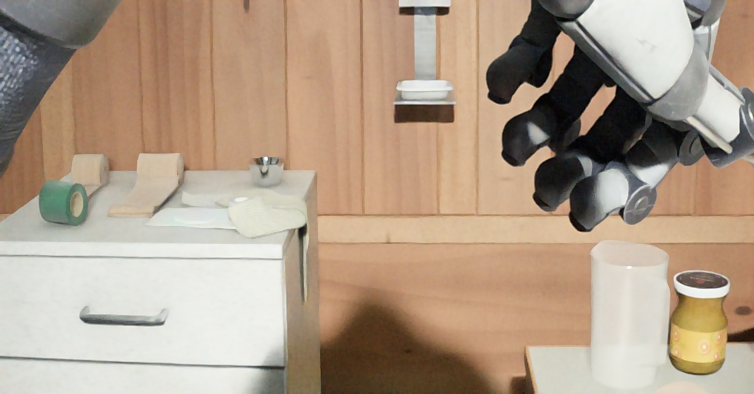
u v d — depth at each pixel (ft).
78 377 4.975
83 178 5.873
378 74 6.210
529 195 6.301
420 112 6.240
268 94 6.267
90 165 5.873
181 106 6.309
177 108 6.313
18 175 6.449
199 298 4.860
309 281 5.897
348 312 6.501
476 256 6.390
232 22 6.195
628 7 0.830
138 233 4.977
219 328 4.883
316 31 6.180
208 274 4.835
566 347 4.708
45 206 5.080
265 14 6.176
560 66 6.143
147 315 4.780
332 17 6.160
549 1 0.839
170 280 4.851
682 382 3.508
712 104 0.929
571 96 1.120
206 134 6.334
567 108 1.120
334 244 6.423
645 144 1.056
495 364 6.516
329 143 6.305
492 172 6.286
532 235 6.320
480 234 6.336
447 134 6.257
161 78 6.282
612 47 0.852
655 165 1.046
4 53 0.586
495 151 6.261
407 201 6.347
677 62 0.872
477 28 6.138
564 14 0.845
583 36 0.854
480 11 6.107
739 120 0.951
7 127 0.633
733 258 6.307
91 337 4.930
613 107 1.108
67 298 4.899
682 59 0.874
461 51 6.158
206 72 6.261
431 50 6.153
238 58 6.235
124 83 6.300
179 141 6.351
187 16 6.202
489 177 6.293
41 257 4.869
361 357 6.553
